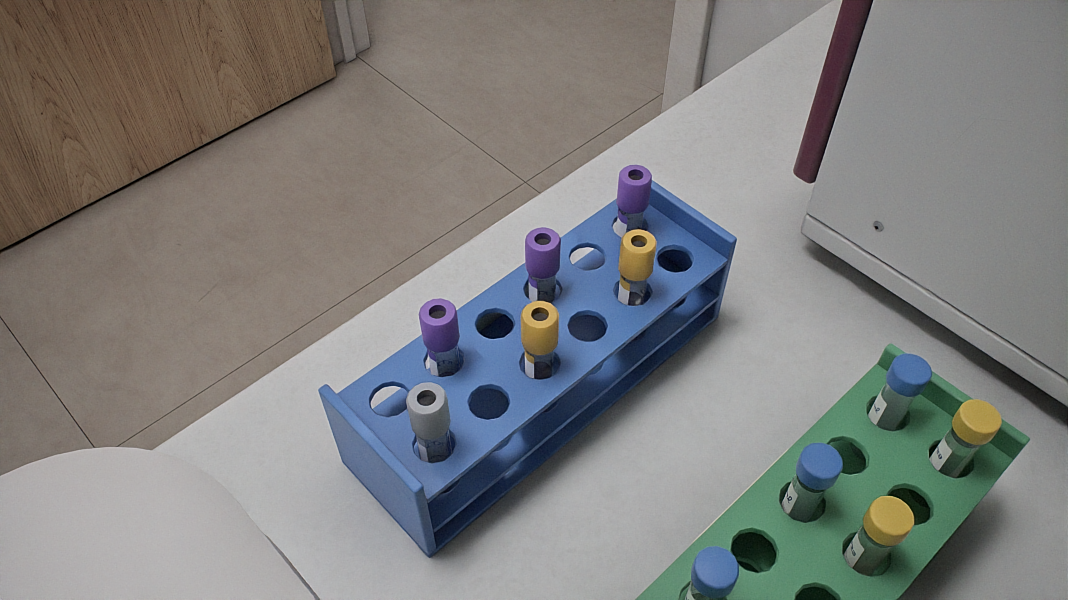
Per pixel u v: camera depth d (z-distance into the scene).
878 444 0.379
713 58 1.141
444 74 2.032
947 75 0.384
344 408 0.377
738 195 0.542
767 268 0.506
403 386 0.399
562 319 0.421
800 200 0.540
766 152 0.566
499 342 0.413
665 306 0.426
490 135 1.904
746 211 0.534
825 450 0.340
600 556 0.402
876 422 0.388
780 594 0.340
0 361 1.546
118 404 1.491
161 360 1.546
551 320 0.377
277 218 1.755
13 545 0.151
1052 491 0.421
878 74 0.409
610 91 1.993
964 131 0.392
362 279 1.658
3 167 1.605
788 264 0.508
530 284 0.425
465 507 0.413
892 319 0.484
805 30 0.646
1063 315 0.405
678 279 0.436
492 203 1.780
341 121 1.933
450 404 0.392
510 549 0.404
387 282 1.653
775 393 0.455
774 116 0.587
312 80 1.975
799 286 0.498
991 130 0.383
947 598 0.389
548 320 0.377
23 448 1.440
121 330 1.586
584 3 2.203
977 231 0.415
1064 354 0.416
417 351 0.410
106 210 1.769
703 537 0.354
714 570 0.311
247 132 1.911
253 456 0.433
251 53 1.827
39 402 1.494
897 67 0.400
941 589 0.392
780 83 0.608
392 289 1.643
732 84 0.608
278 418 0.446
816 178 0.472
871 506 0.326
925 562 0.347
